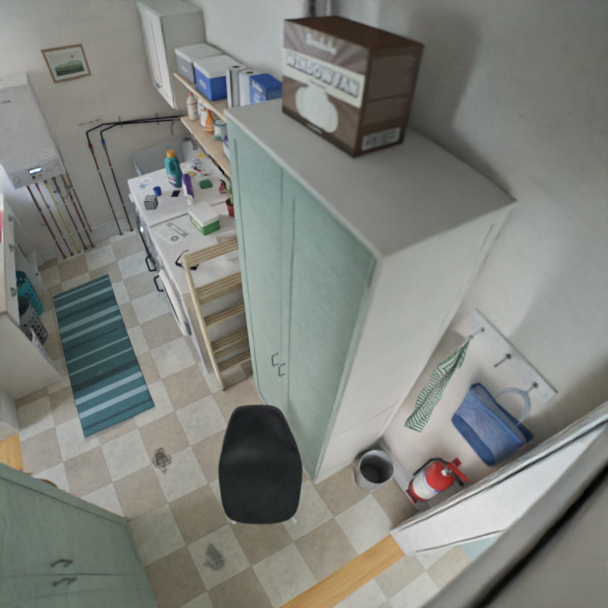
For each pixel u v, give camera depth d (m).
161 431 2.583
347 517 2.279
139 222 2.805
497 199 0.937
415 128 1.187
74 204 3.306
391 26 1.069
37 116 2.436
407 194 0.919
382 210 0.870
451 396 1.592
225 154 2.318
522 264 1.038
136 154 3.350
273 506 1.916
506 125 0.901
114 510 2.206
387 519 2.273
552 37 0.715
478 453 1.395
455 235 0.904
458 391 1.536
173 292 2.405
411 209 0.879
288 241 1.155
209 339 2.355
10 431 2.406
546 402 1.128
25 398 2.643
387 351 1.238
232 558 2.086
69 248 3.596
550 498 0.494
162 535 2.139
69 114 2.804
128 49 2.703
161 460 2.449
